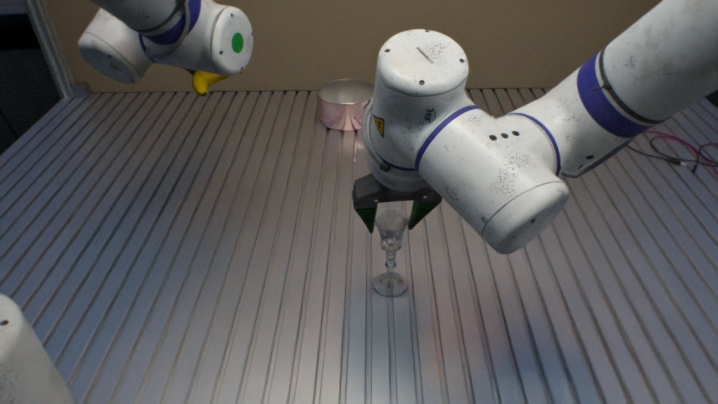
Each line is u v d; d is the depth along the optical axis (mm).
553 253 1008
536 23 1489
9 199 1180
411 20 1487
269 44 1532
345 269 981
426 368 805
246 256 1015
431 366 807
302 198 1185
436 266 984
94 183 1228
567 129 581
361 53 1545
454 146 550
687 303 902
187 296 933
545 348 831
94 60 820
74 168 1280
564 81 600
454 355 823
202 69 794
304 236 1060
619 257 996
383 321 880
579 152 596
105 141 1383
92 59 820
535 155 555
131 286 955
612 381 782
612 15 1475
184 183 1220
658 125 1403
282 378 795
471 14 1476
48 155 1330
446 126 558
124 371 819
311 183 1211
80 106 1552
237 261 1004
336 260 1002
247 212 1147
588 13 1472
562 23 1489
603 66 537
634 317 879
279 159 1321
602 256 999
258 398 768
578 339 856
